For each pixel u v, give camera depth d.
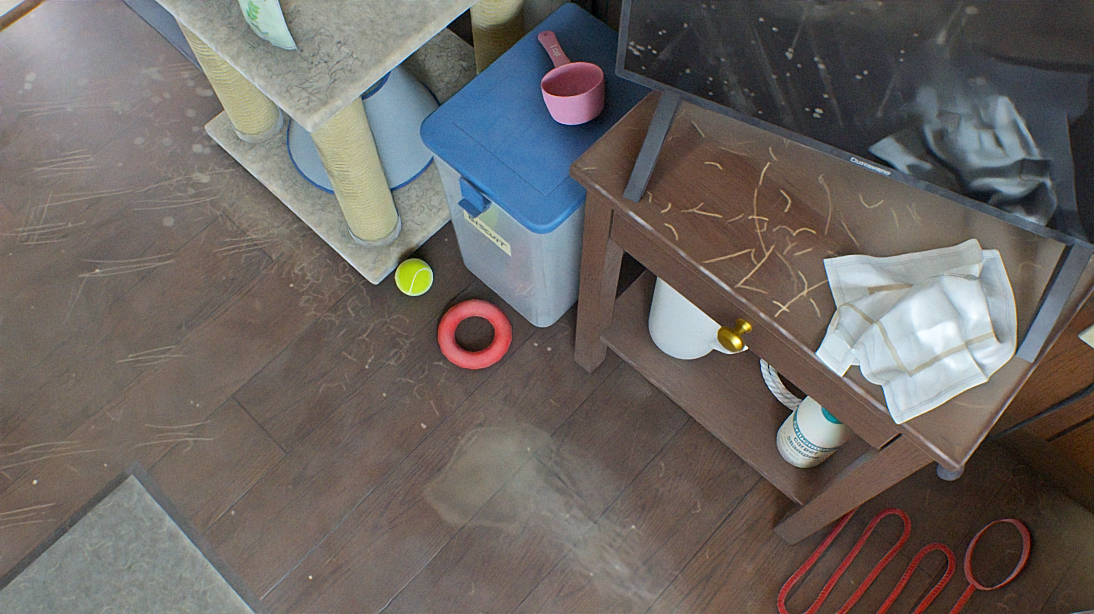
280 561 1.358
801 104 0.822
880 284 0.869
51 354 1.508
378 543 1.368
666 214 0.914
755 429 1.285
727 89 0.851
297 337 1.515
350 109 1.215
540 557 1.356
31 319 1.536
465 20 1.802
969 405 0.824
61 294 1.556
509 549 1.361
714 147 0.948
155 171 1.661
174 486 1.409
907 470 0.908
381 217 1.477
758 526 1.370
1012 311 0.861
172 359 1.501
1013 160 0.759
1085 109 0.679
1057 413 1.270
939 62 0.707
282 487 1.407
